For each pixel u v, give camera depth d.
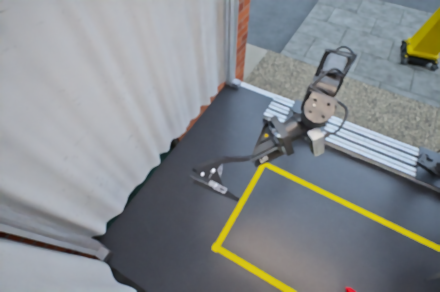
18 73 0.443
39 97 0.494
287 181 1.005
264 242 0.871
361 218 0.920
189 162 1.053
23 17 0.408
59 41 0.476
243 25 1.911
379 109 2.339
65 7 0.456
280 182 1.002
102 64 0.579
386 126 2.223
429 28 2.425
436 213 0.931
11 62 0.426
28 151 0.506
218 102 1.252
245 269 0.822
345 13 3.312
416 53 2.592
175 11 0.738
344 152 1.079
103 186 0.783
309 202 0.954
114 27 0.571
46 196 0.605
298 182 1.002
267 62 2.727
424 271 0.820
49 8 0.440
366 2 3.481
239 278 0.807
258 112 1.215
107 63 0.592
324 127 1.105
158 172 1.026
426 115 2.298
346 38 2.987
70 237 0.670
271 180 1.007
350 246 0.864
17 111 0.460
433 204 0.951
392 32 3.062
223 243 0.868
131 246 0.862
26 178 0.543
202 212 0.931
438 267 0.827
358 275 0.813
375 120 2.262
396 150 1.072
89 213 0.796
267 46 2.972
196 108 1.159
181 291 0.786
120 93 0.670
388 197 0.967
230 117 1.196
